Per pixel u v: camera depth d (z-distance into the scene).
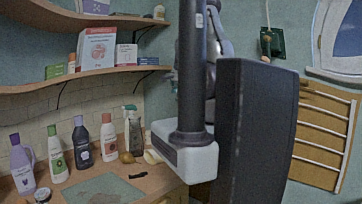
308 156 0.824
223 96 0.380
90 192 0.747
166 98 1.268
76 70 0.790
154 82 1.289
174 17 1.021
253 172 0.415
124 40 1.112
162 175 0.902
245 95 0.338
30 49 0.665
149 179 0.867
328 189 0.785
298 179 0.887
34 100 0.759
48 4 0.525
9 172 0.718
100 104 1.140
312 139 0.789
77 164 0.908
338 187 0.716
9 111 0.662
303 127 0.803
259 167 0.418
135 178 0.872
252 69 0.325
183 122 0.377
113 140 1.013
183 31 0.312
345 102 0.613
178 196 0.924
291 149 0.452
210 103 0.498
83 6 0.627
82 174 0.888
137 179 0.865
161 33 1.123
